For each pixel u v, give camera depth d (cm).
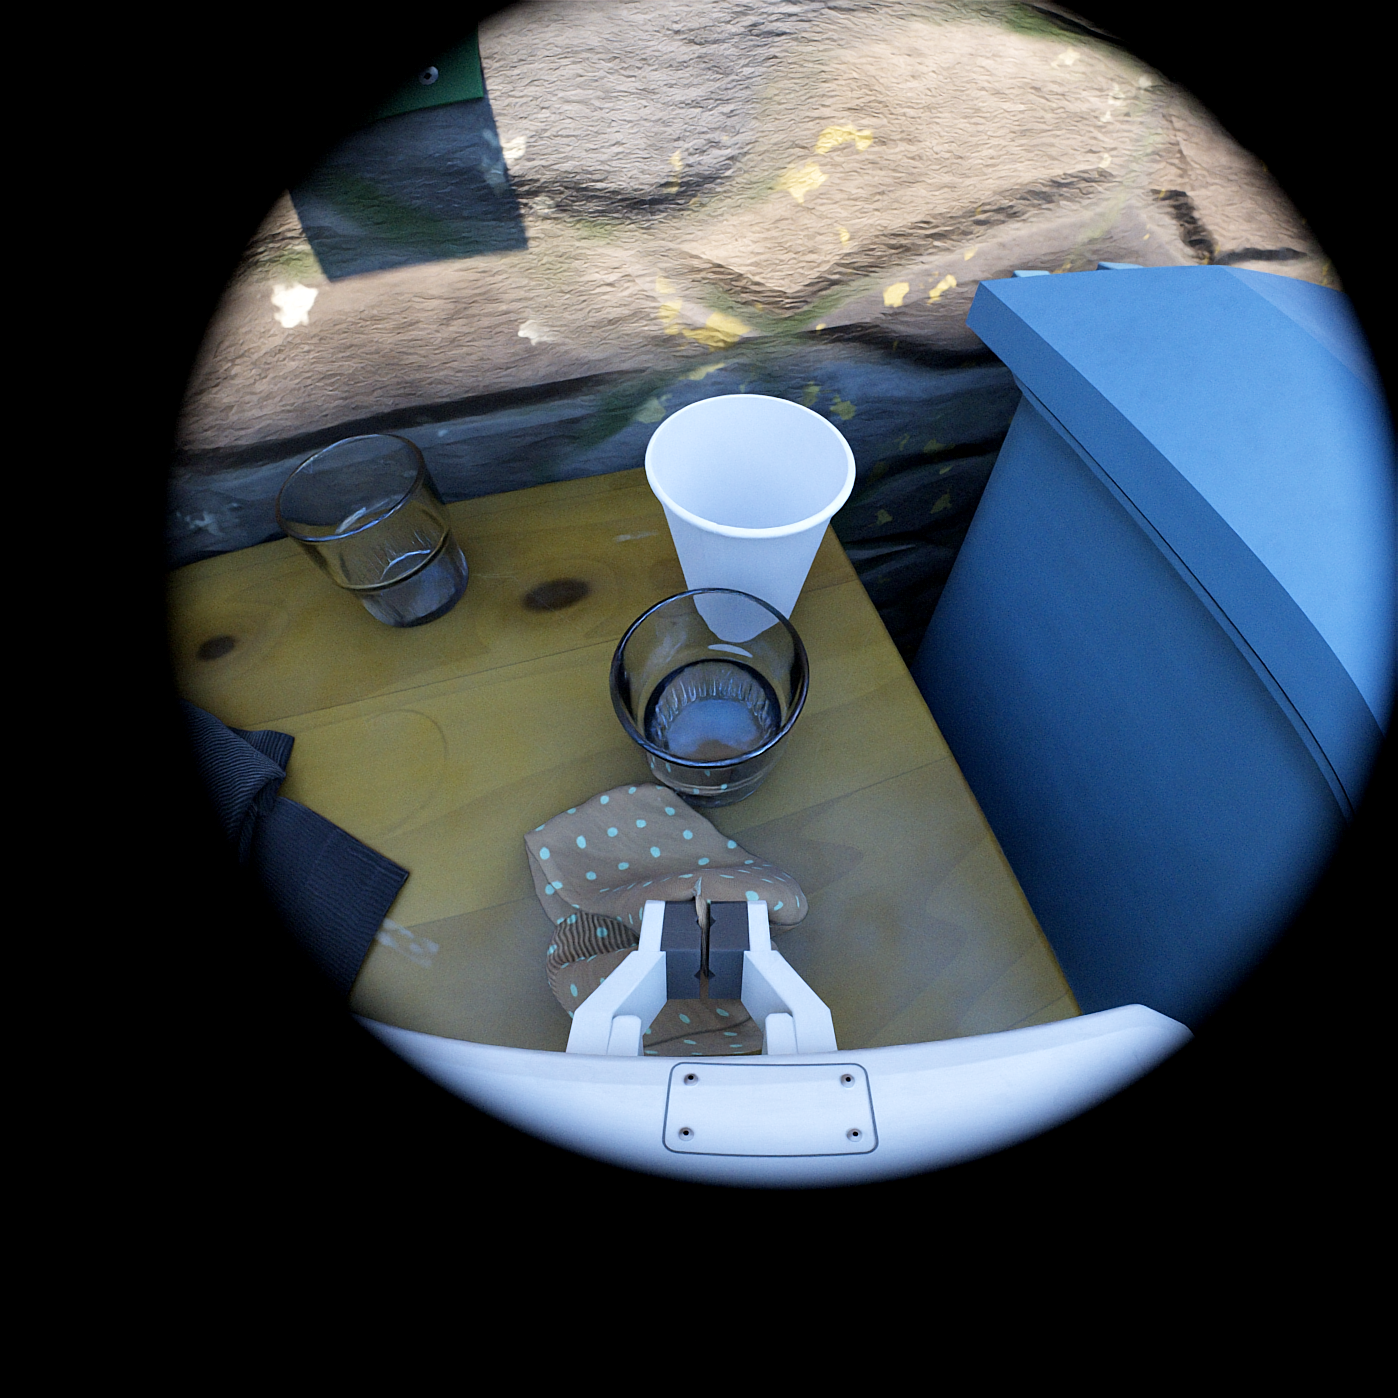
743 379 35.9
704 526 20.5
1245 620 16.4
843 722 27.6
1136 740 24.1
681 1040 15.6
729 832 23.9
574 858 21.4
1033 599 29.6
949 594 39.0
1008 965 21.2
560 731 26.0
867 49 22.8
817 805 25.0
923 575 67.1
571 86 20.5
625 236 26.4
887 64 23.6
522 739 25.5
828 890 22.7
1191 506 17.7
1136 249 37.6
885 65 23.6
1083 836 29.1
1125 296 21.6
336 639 27.5
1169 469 18.3
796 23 21.1
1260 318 18.3
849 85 24.0
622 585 31.5
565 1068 8.1
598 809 23.0
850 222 29.8
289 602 28.5
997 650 34.3
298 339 23.8
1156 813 23.4
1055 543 26.9
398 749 24.5
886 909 22.4
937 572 67.8
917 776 26.2
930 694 45.6
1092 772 27.5
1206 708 20.0
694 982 12.1
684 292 29.9
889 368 39.4
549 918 20.9
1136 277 21.6
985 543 33.0
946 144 27.7
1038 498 27.4
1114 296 21.8
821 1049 9.6
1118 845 26.3
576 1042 9.2
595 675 27.9
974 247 33.6
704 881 14.6
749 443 27.5
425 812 22.9
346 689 25.9
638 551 33.1
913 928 22.0
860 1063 8.7
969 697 39.2
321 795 22.6
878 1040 19.3
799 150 25.8
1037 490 27.4
